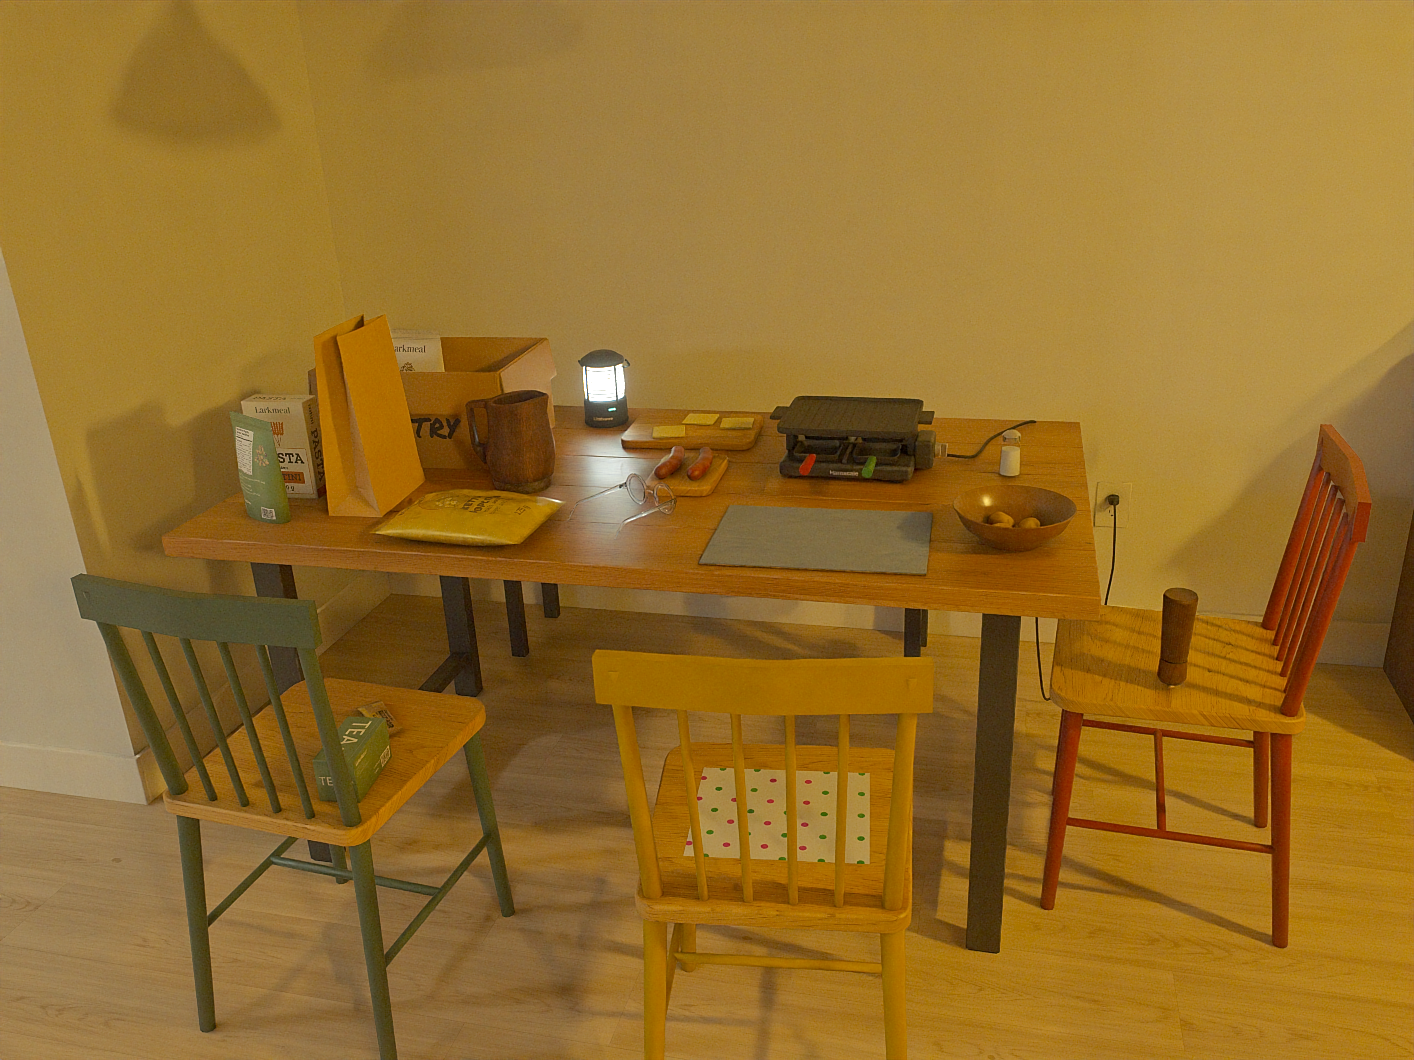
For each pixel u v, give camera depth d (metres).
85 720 2.604
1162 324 2.813
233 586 2.912
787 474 2.238
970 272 2.876
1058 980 2.039
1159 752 2.320
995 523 1.941
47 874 2.423
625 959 2.129
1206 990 2.004
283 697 2.141
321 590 3.290
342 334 2.147
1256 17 2.533
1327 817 2.428
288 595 2.199
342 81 3.079
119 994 2.098
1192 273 2.755
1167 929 2.144
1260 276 2.722
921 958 2.101
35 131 2.255
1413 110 2.527
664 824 1.743
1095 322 2.849
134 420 2.552
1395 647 2.890
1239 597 3.016
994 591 1.758
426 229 3.177
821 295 2.985
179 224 2.655
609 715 2.917
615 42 2.875
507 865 2.390
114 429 2.496
